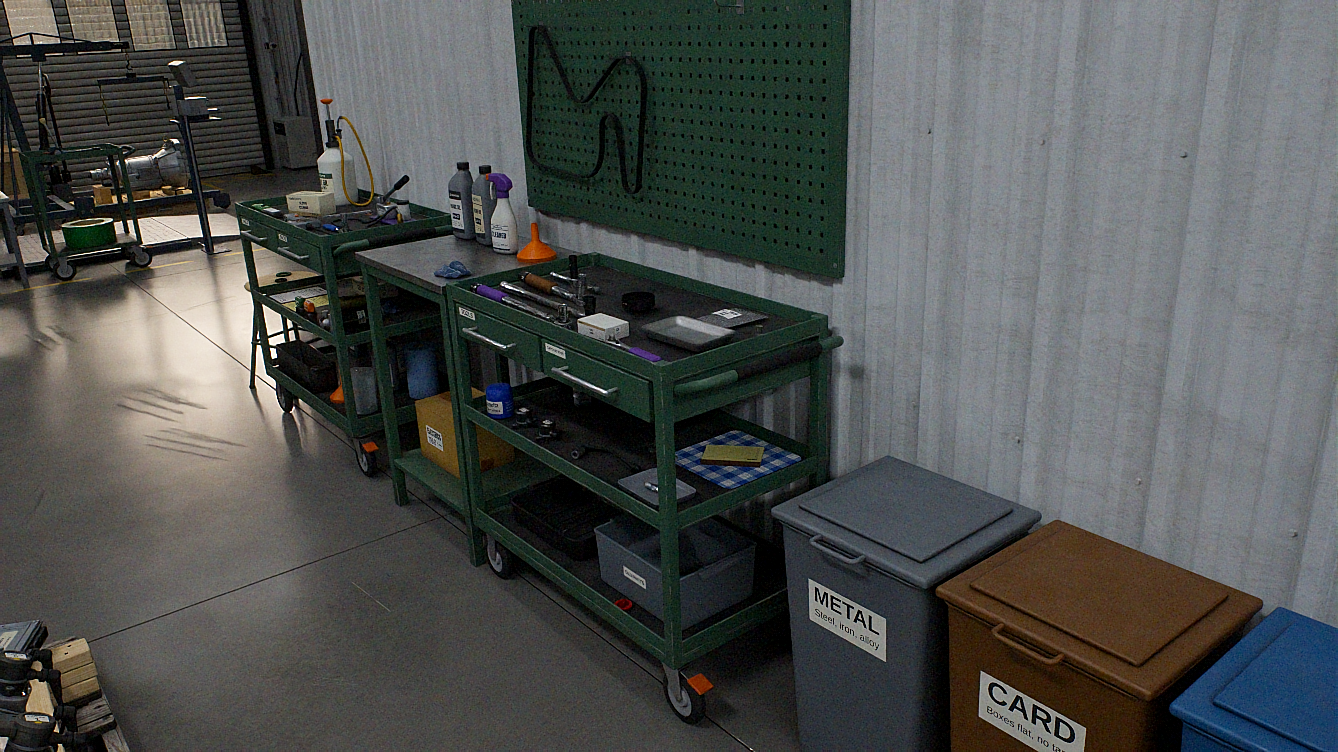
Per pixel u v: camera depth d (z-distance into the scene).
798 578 2.115
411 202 4.150
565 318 2.448
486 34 3.347
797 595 2.135
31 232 8.574
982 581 1.790
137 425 4.353
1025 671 1.702
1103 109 1.794
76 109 10.274
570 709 2.483
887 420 2.382
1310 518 1.671
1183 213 1.730
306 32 4.531
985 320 2.099
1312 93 1.536
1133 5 1.707
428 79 3.770
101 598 3.048
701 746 2.342
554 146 3.135
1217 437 1.772
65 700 2.364
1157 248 1.779
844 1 2.131
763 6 2.312
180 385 4.811
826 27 2.238
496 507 3.068
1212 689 1.509
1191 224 1.704
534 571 3.098
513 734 2.406
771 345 2.269
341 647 2.764
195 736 2.443
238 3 10.934
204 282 6.694
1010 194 1.975
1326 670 1.525
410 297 4.159
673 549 2.233
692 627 2.442
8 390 4.839
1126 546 1.903
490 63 3.379
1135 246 1.810
